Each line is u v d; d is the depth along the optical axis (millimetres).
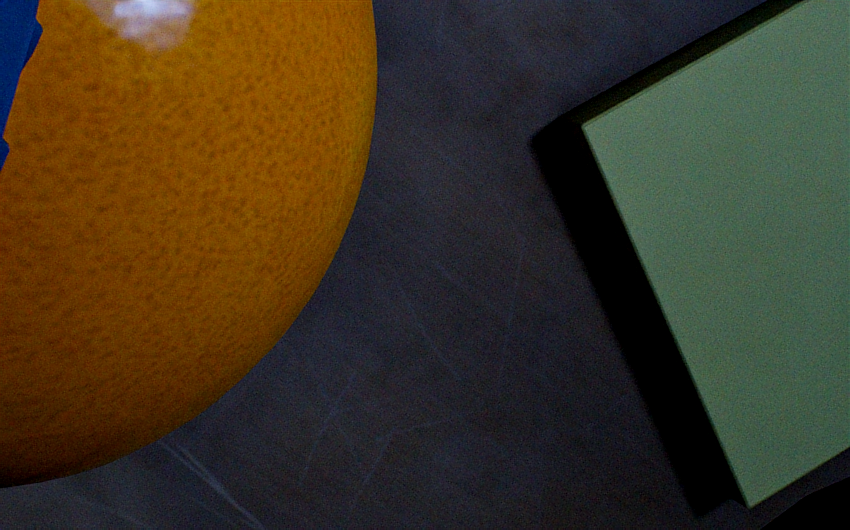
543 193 393
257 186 281
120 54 266
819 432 408
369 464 392
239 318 290
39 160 265
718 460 407
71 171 267
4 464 292
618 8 391
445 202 387
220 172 276
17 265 269
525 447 401
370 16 302
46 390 280
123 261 274
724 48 388
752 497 406
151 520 381
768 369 402
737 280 397
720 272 396
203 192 276
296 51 281
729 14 398
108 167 268
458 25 382
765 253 398
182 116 271
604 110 384
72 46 264
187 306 282
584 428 404
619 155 385
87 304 274
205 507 384
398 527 396
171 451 380
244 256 284
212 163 275
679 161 389
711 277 395
